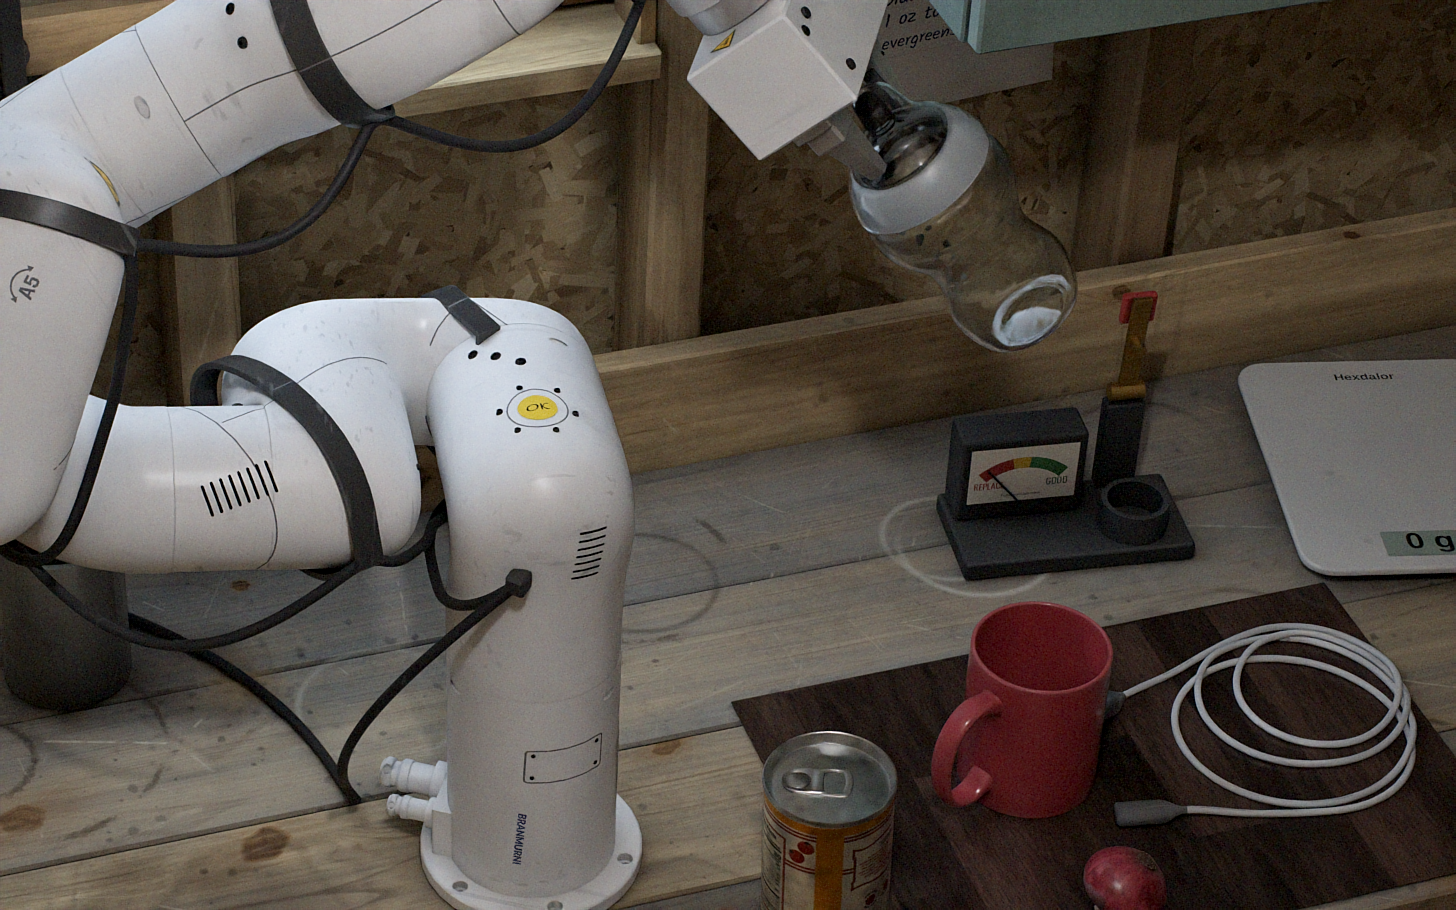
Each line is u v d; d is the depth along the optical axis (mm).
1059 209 2364
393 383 1832
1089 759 2012
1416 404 2320
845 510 2245
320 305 1847
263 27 1638
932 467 2283
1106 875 1936
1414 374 2346
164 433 1752
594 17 2119
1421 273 2389
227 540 1758
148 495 1740
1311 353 2394
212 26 1657
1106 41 2271
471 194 2202
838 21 1703
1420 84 2398
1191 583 2196
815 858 1874
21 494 1655
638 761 2054
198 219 2071
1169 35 2220
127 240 1618
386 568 2187
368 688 2098
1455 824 2028
